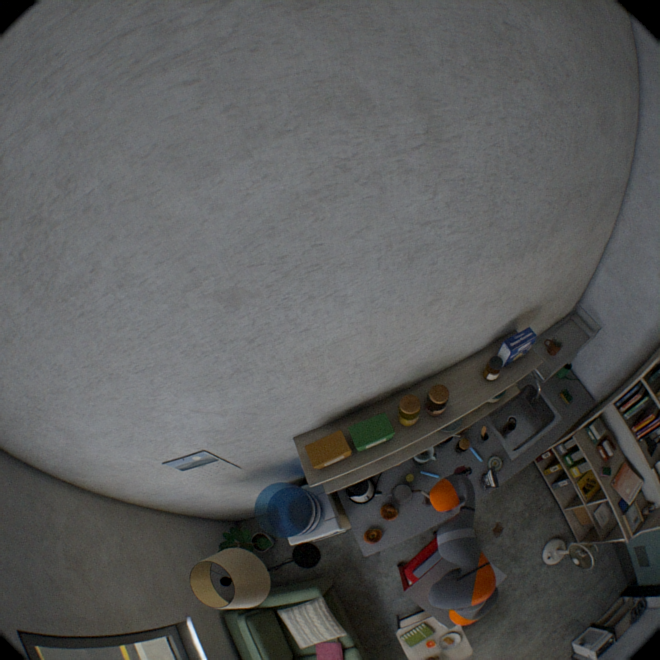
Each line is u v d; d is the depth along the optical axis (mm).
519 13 145
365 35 216
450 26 202
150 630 611
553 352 1194
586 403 1348
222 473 1070
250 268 453
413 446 1166
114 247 324
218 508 1586
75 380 451
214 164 308
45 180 194
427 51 243
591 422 1260
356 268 534
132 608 599
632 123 343
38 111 115
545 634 701
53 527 530
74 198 241
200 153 289
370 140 352
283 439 998
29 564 275
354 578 1681
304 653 1004
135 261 357
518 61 248
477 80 289
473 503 747
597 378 1286
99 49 106
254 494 1513
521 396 1708
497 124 365
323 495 1385
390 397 1039
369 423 911
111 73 146
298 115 295
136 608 620
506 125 368
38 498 540
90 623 316
